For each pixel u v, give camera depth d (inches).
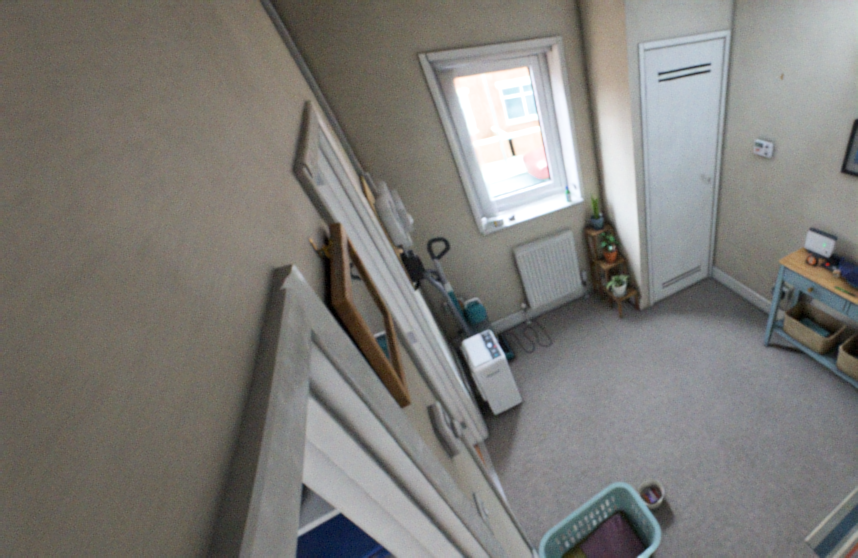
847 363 95.32
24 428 6.10
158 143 13.01
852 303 86.13
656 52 90.87
